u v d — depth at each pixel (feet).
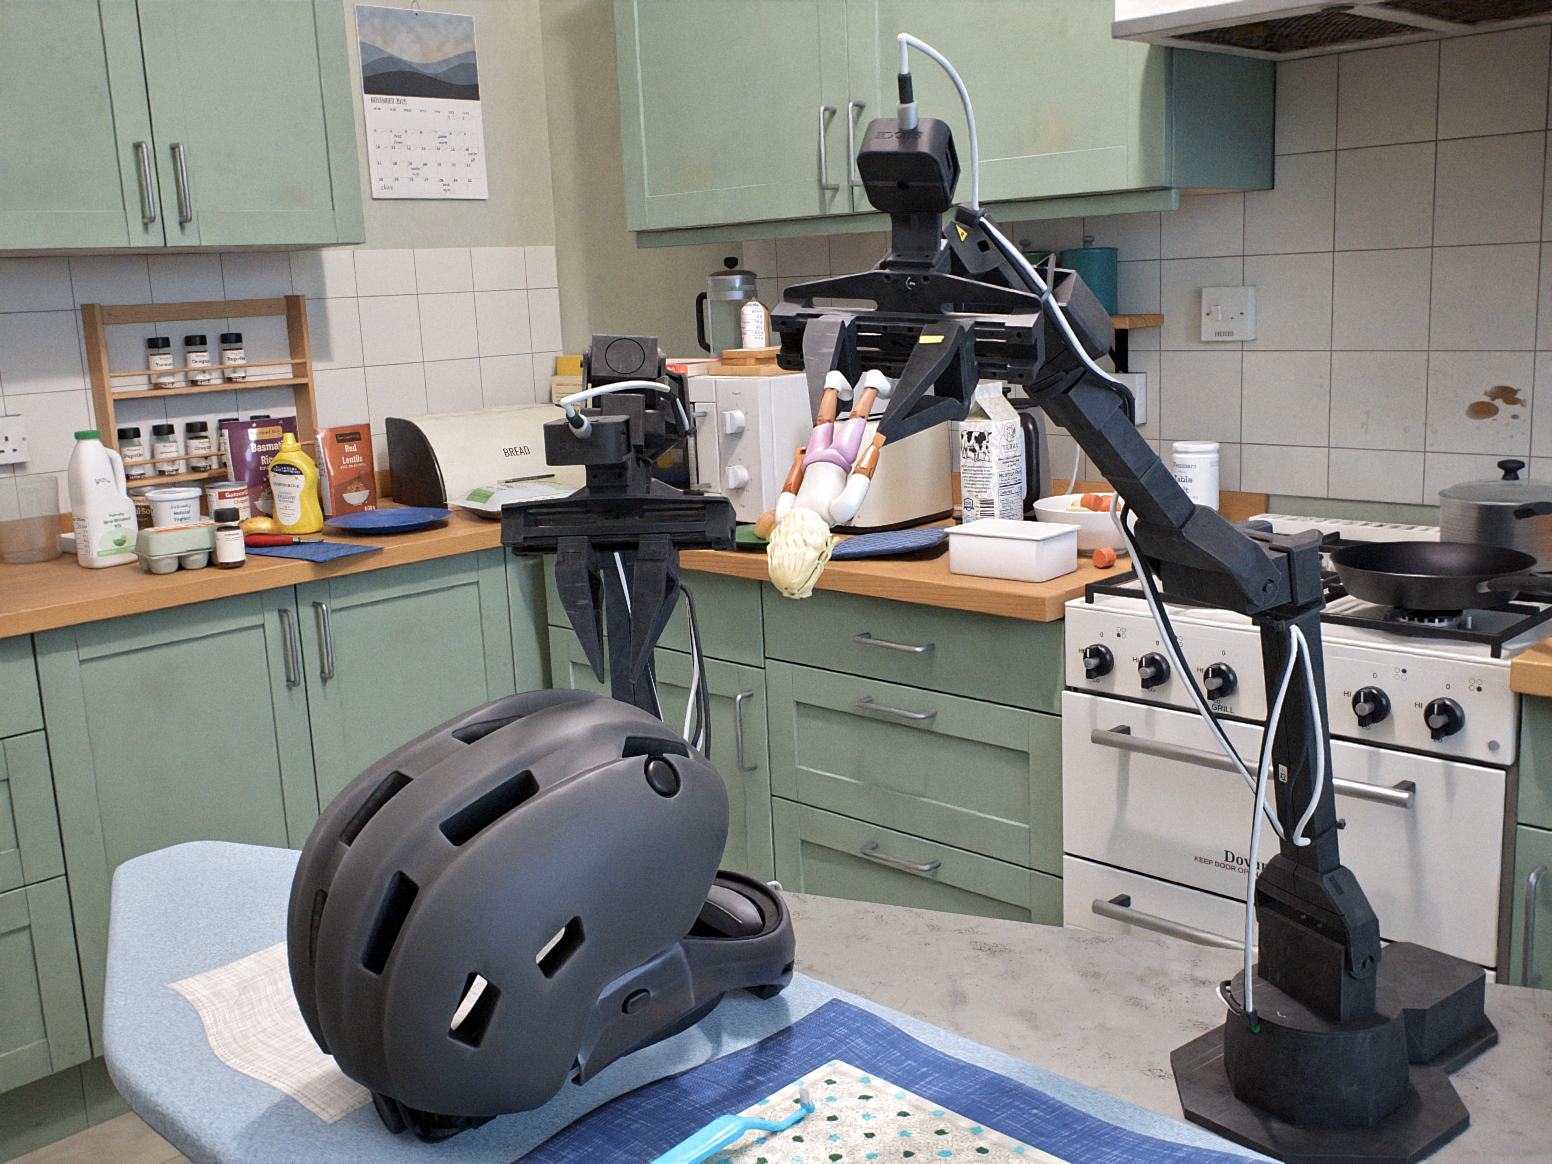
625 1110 2.925
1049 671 7.060
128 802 8.243
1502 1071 3.941
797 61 8.669
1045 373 3.152
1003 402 7.764
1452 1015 4.010
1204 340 8.225
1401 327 7.539
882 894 8.112
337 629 9.018
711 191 9.294
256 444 9.758
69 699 7.939
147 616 8.182
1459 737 5.740
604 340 3.366
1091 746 6.885
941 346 2.610
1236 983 3.903
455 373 11.570
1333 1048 3.644
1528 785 5.617
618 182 11.476
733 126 9.108
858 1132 2.789
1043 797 7.209
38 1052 8.019
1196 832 6.574
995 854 7.478
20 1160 8.201
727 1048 3.147
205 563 8.555
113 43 8.570
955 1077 2.990
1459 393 7.398
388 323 11.127
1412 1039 3.941
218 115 9.059
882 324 2.764
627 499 3.219
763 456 8.826
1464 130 7.177
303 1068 3.142
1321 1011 3.737
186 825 8.488
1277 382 8.043
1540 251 7.035
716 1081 3.016
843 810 8.174
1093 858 6.984
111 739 8.142
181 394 10.105
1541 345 7.100
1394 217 7.473
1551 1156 3.565
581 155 11.723
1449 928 5.853
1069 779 7.003
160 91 8.780
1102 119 7.371
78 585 8.216
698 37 9.186
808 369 2.659
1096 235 8.655
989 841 7.490
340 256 10.804
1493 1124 3.705
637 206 9.789
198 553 8.496
